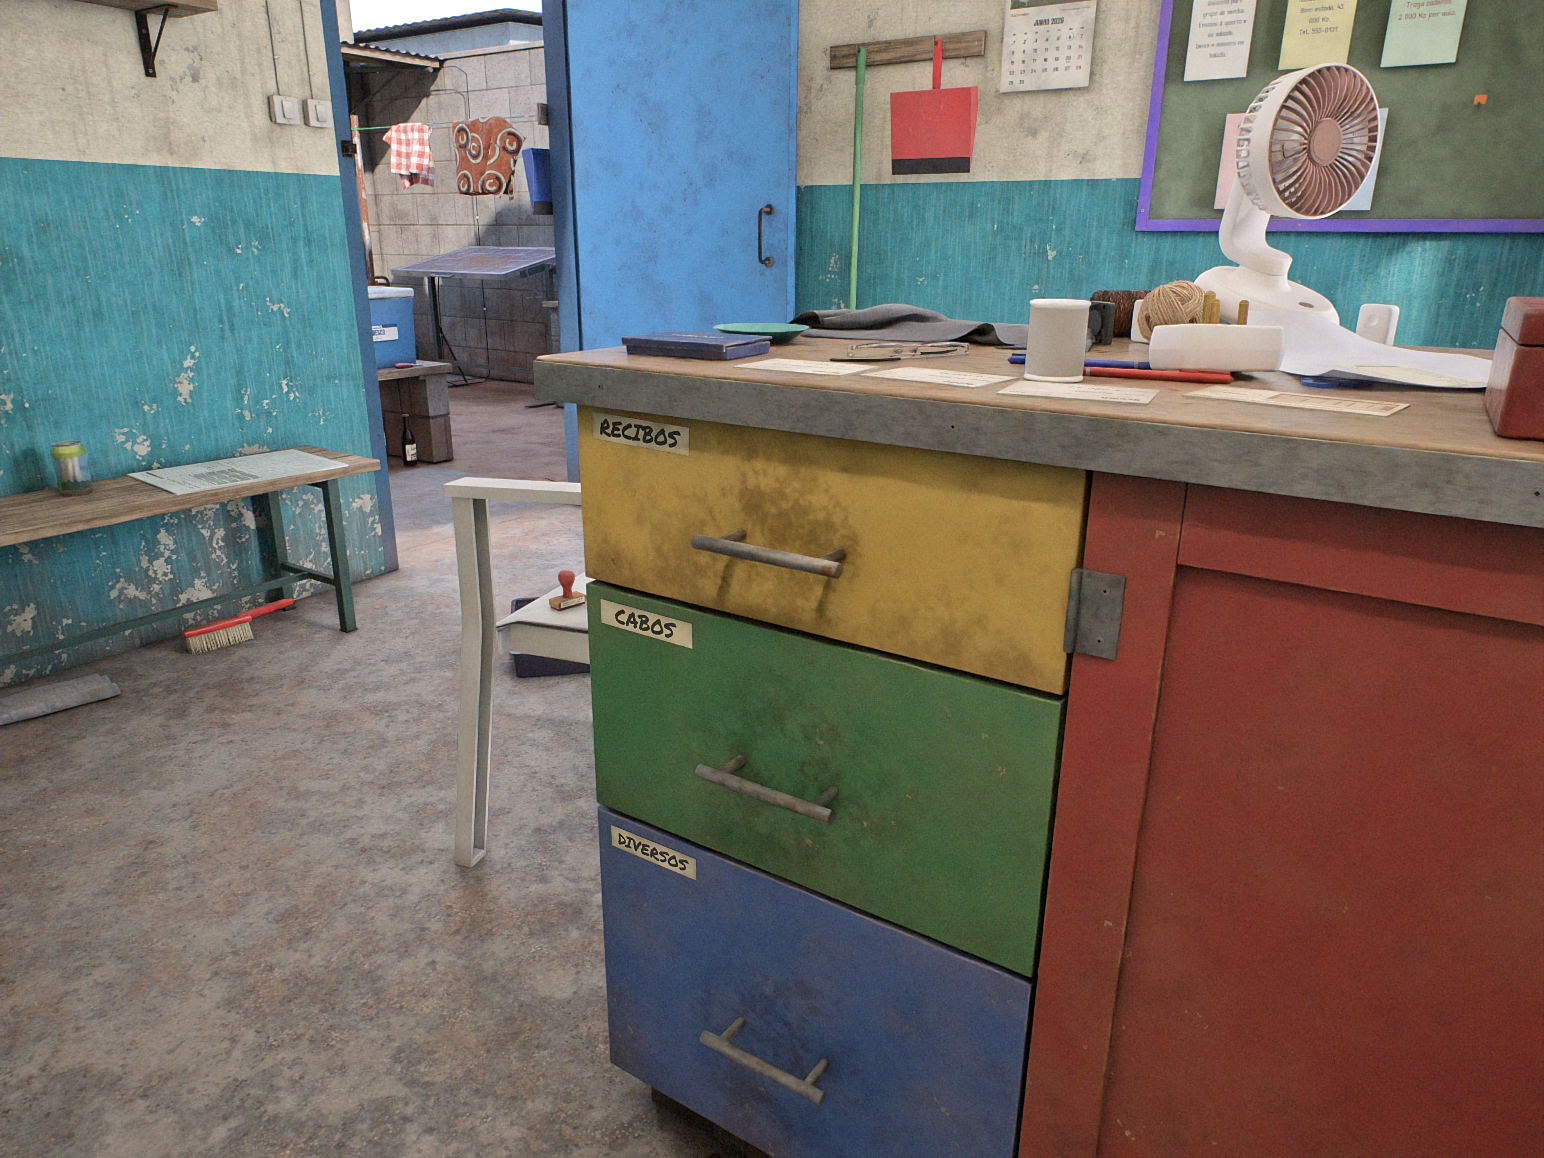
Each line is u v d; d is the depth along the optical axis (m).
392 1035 1.354
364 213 6.481
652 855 1.029
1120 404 0.678
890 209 3.061
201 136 2.511
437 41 10.923
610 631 0.980
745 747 0.921
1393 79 2.300
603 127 3.384
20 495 2.296
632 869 1.054
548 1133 1.208
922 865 0.843
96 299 2.386
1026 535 0.718
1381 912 0.657
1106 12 2.600
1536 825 0.596
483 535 1.563
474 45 10.647
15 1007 1.398
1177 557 0.665
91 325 2.387
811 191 3.191
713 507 0.870
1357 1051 0.689
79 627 2.486
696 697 0.939
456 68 6.843
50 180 2.268
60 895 1.634
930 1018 0.881
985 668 0.763
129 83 2.361
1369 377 0.749
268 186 2.668
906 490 0.762
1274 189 0.954
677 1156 1.180
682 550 0.902
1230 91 2.483
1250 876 0.699
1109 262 2.752
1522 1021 0.627
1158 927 0.747
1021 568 0.726
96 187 2.344
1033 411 0.674
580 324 3.739
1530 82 2.172
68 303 2.340
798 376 0.801
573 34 3.360
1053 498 0.700
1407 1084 0.676
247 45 2.561
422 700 2.322
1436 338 2.389
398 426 4.783
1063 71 2.673
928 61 2.884
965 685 0.776
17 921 1.572
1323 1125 0.716
